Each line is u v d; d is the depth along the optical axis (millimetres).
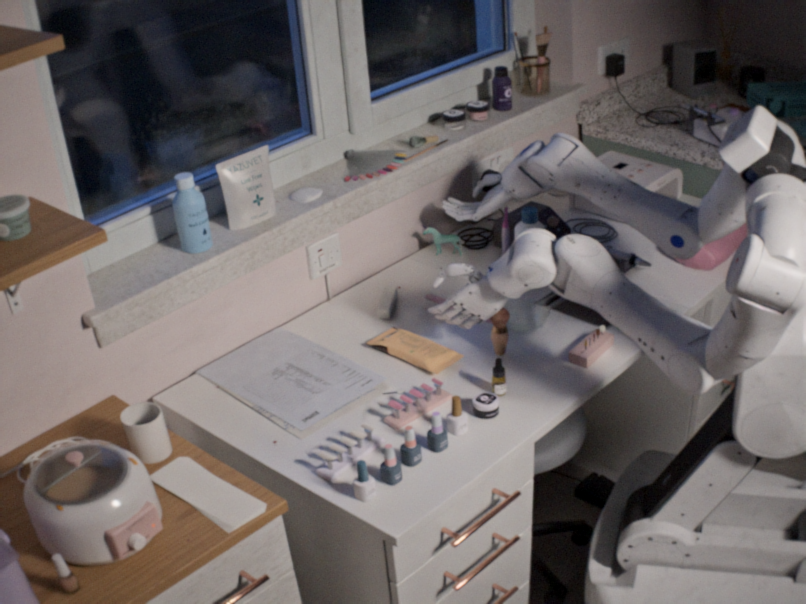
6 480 1648
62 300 1695
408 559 1624
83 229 1446
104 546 1435
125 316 1795
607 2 2550
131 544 1438
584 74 2592
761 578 1862
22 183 1552
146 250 1919
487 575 1859
